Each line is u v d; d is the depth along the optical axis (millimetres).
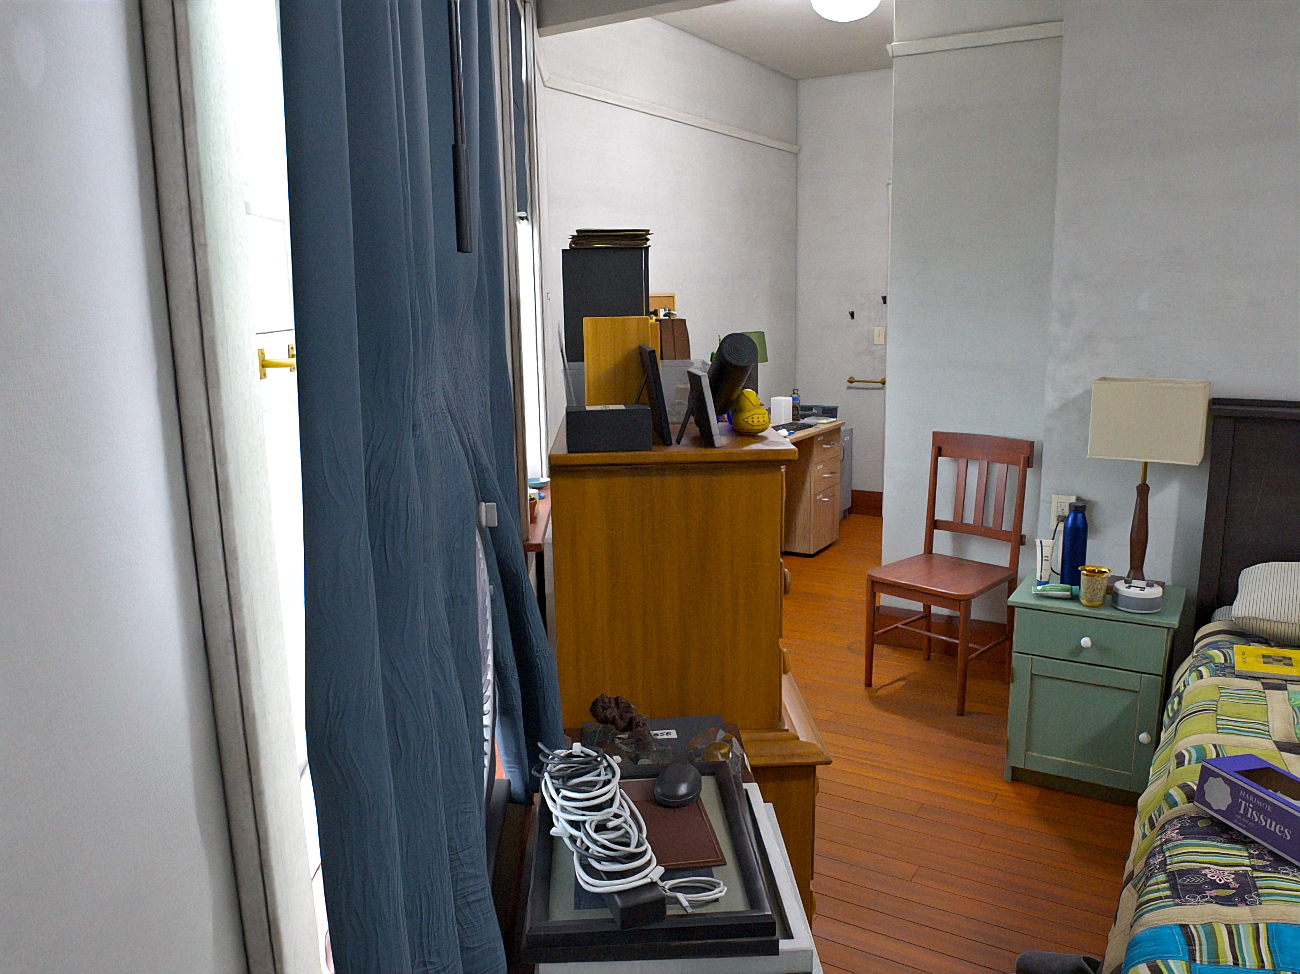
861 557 5698
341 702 590
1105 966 1516
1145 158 2893
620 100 4759
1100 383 2859
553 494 1661
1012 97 3639
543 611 3525
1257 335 2822
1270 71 2685
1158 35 2814
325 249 557
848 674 3963
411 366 696
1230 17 2711
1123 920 1621
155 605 552
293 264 548
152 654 546
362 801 601
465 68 1184
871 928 2366
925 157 3847
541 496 3281
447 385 1131
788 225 6556
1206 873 1490
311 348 560
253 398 663
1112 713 2847
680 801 1242
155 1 539
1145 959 1338
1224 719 2049
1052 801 2935
